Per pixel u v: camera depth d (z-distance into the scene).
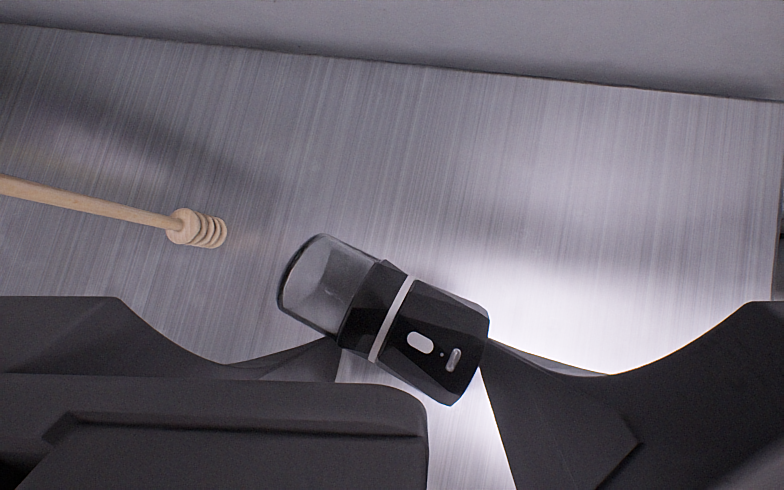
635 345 0.142
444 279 0.158
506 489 0.141
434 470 0.147
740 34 0.128
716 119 0.150
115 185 0.197
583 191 0.154
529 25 0.145
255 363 0.079
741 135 0.147
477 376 0.150
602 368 0.142
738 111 0.149
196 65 0.201
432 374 0.111
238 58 0.197
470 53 0.170
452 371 0.109
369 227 0.168
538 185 0.158
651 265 0.145
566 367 0.077
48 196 0.100
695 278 0.142
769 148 0.145
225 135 0.190
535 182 0.158
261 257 0.175
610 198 0.152
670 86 0.162
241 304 0.173
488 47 0.163
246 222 0.180
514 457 0.096
